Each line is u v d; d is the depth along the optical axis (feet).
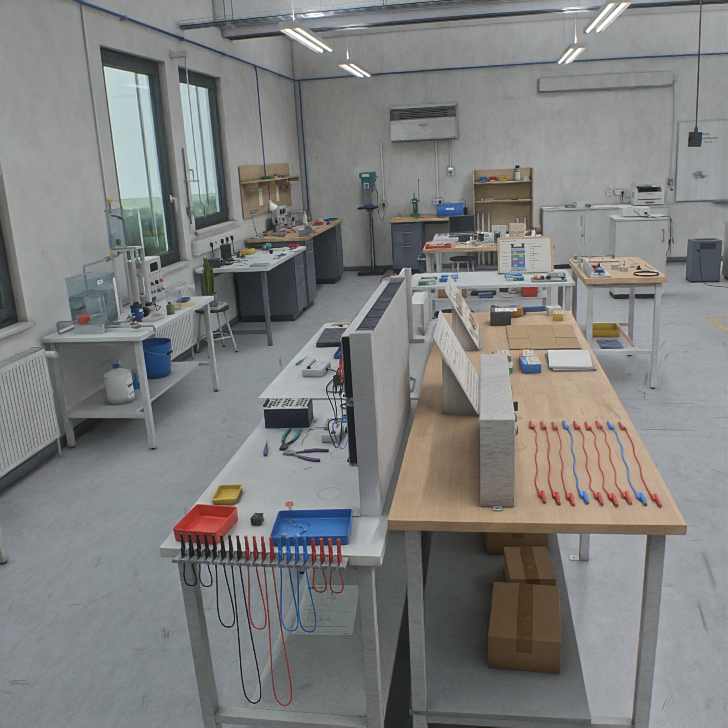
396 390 7.860
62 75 15.916
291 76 35.695
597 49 33.504
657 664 8.130
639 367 19.121
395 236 35.375
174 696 8.095
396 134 35.104
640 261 18.853
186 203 22.832
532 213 35.188
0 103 13.794
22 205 14.523
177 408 18.015
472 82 34.799
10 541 11.796
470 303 28.423
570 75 34.016
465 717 6.690
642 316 24.724
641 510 5.992
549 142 35.024
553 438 7.609
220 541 6.045
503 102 34.837
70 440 15.699
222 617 9.524
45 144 15.304
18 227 14.395
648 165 34.597
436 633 7.848
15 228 14.299
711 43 32.642
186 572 6.393
